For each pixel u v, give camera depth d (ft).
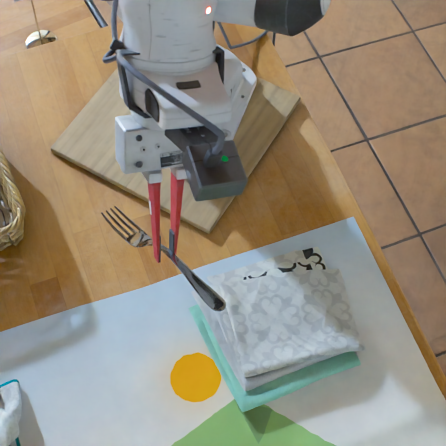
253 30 4.662
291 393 3.657
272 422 3.593
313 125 4.351
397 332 3.799
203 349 3.752
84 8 5.983
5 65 4.529
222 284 3.848
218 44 4.609
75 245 3.999
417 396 3.648
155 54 2.351
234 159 2.259
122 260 3.964
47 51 4.578
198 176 2.207
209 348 3.732
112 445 3.534
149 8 2.284
